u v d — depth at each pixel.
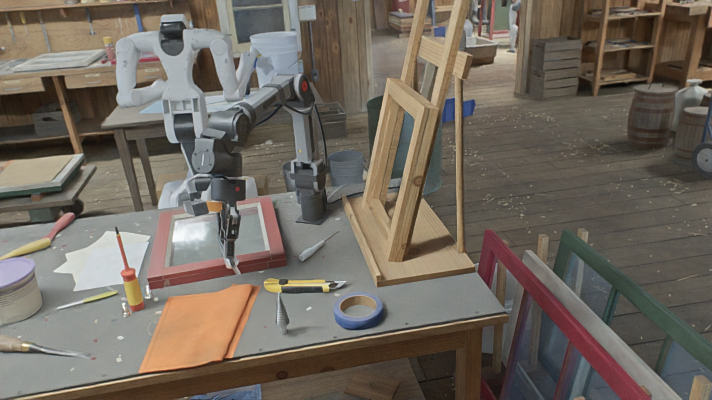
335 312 1.139
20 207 3.269
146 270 1.395
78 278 1.379
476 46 7.725
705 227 3.177
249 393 1.837
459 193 1.267
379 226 1.404
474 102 5.529
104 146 5.370
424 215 1.542
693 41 5.602
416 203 1.288
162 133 3.306
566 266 2.003
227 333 1.113
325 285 1.249
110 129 4.867
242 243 1.495
